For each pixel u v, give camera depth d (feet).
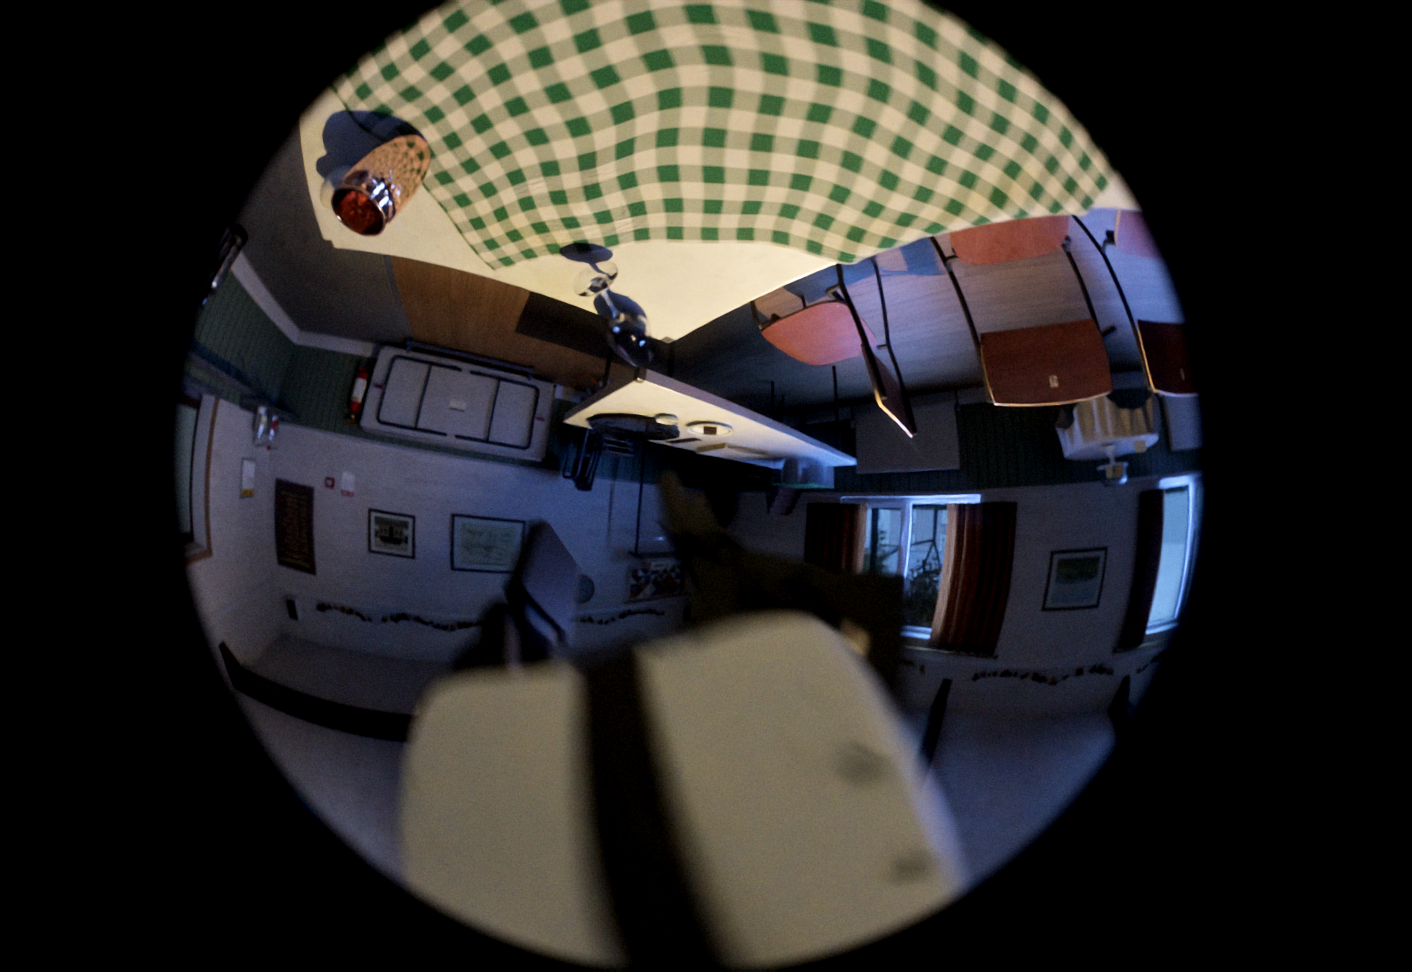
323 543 3.811
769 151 0.579
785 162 0.610
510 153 0.520
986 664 3.978
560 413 9.548
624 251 1.126
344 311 3.293
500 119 0.366
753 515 11.783
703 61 0.275
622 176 0.716
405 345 5.717
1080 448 2.095
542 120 0.425
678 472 12.761
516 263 1.123
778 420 9.098
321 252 1.421
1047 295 1.843
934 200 0.532
